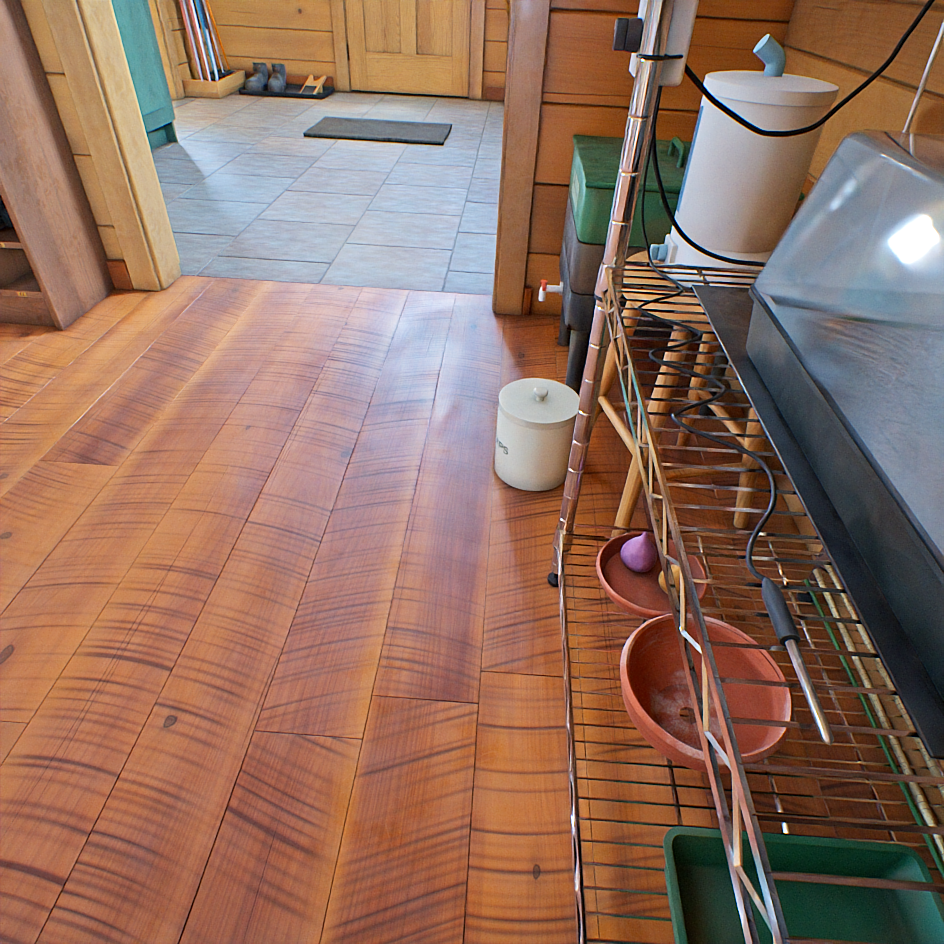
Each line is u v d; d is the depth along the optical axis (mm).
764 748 643
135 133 1721
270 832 762
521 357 1700
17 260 1689
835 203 1169
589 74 1511
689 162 902
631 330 1125
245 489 1239
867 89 1090
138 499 1204
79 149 1686
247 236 2316
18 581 1040
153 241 1845
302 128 3742
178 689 902
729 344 579
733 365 549
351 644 973
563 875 740
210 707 883
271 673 928
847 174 1136
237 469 1285
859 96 1114
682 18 600
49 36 1525
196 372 1569
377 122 3887
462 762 838
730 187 854
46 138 1591
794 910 605
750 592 1091
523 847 761
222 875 725
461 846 759
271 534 1148
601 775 833
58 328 1697
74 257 1725
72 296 1728
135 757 824
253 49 4641
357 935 686
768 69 822
